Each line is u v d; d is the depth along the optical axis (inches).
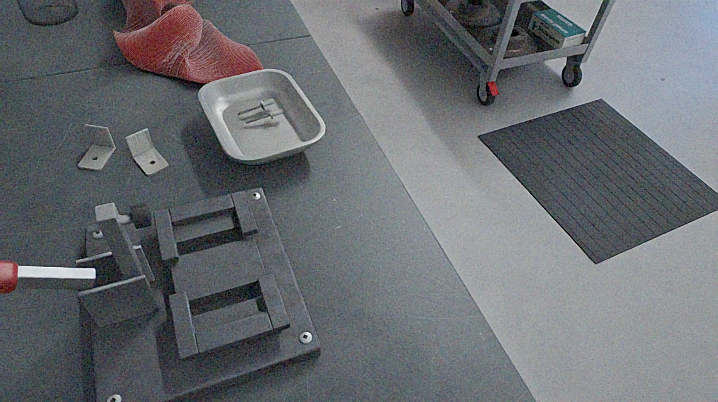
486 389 12.87
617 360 51.97
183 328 12.25
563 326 54.15
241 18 23.83
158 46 20.43
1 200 15.83
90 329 13.24
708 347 53.63
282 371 12.84
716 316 56.22
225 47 20.98
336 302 14.24
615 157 72.36
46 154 17.25
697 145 75.65
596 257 60.25
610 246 61.55
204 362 12.38
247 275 13.62
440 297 14.56
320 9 94.77
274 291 13.08
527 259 59.69
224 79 18.85
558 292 56.94
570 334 53.58
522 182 67.81
